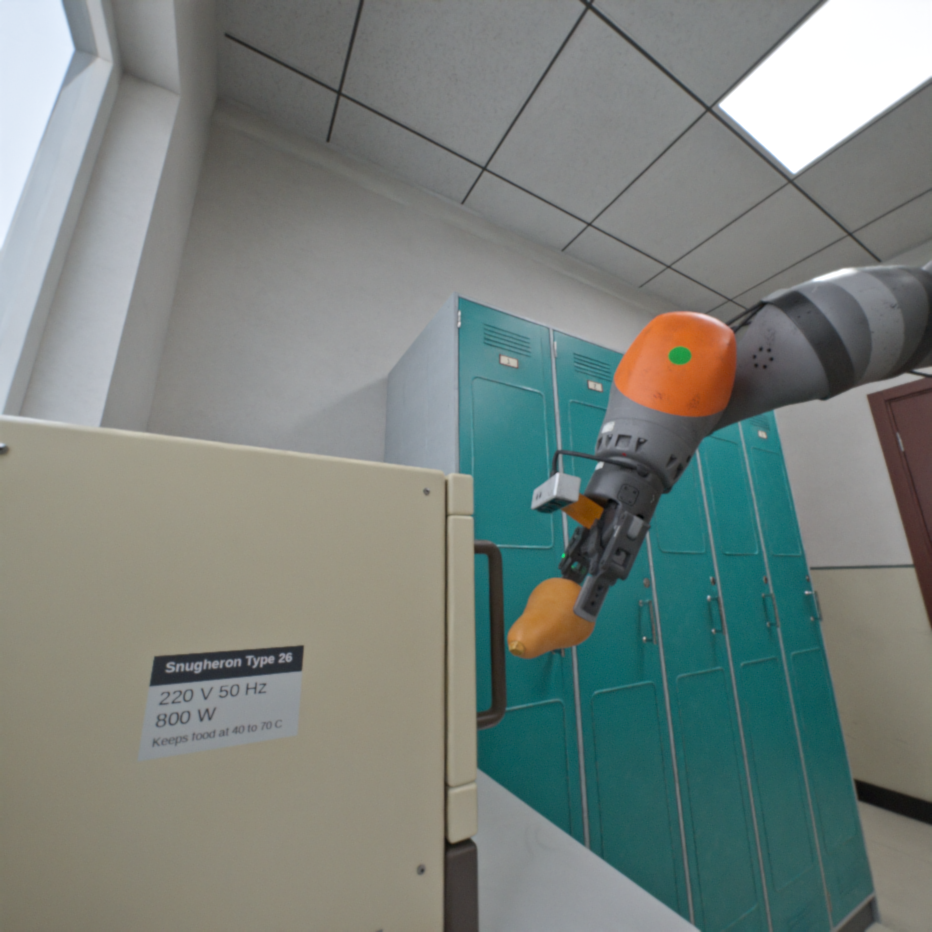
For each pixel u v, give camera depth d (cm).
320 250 152.0
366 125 156.8
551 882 37.7
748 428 166.8
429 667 32.3
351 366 147.2
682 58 136.5
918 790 191.9
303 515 30.5
